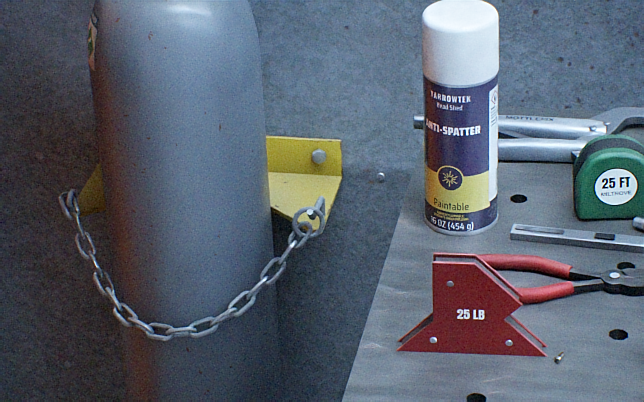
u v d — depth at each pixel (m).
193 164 1.954
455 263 1.482
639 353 1.515
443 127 1.628
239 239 2.022
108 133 1.971
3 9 2.161
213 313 2.049
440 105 1.619
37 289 2.353
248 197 2.011
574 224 1.686
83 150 2.236
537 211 1.708
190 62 1.900
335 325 2.293
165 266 2.017
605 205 1.680
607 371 1.496
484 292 1.492
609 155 1.656
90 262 2.116
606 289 1.589
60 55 2.177
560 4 2.024
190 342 2.063
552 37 2.045
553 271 1.610
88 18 2.145
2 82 2.210
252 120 1.979
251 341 2.094
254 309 2.079
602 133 1.796
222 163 1.966
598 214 1.685
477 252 1.653
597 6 2.017
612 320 1.556
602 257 1.638
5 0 2.154
